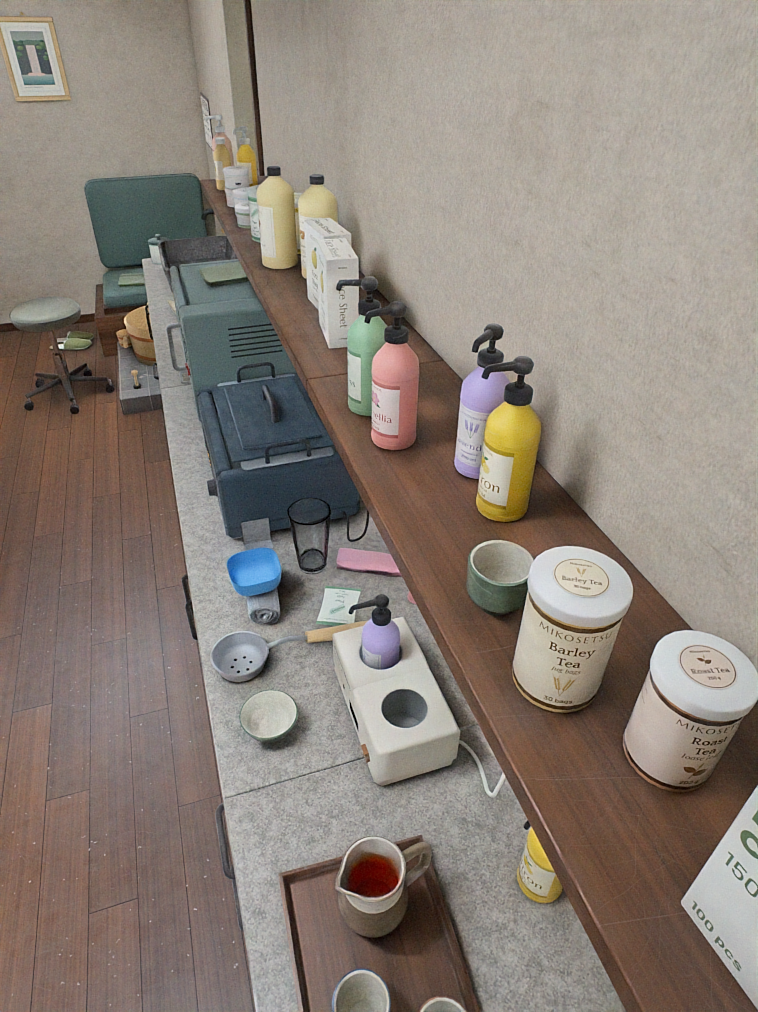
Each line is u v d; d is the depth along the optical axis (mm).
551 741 572
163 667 2282
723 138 536
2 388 3879
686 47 554
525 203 834
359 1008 801
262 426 1510
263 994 822
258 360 1835
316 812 1008
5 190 4068
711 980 433
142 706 2155
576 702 586
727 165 537
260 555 1342
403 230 1249
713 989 429
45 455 3318
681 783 526
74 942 1614
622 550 775
